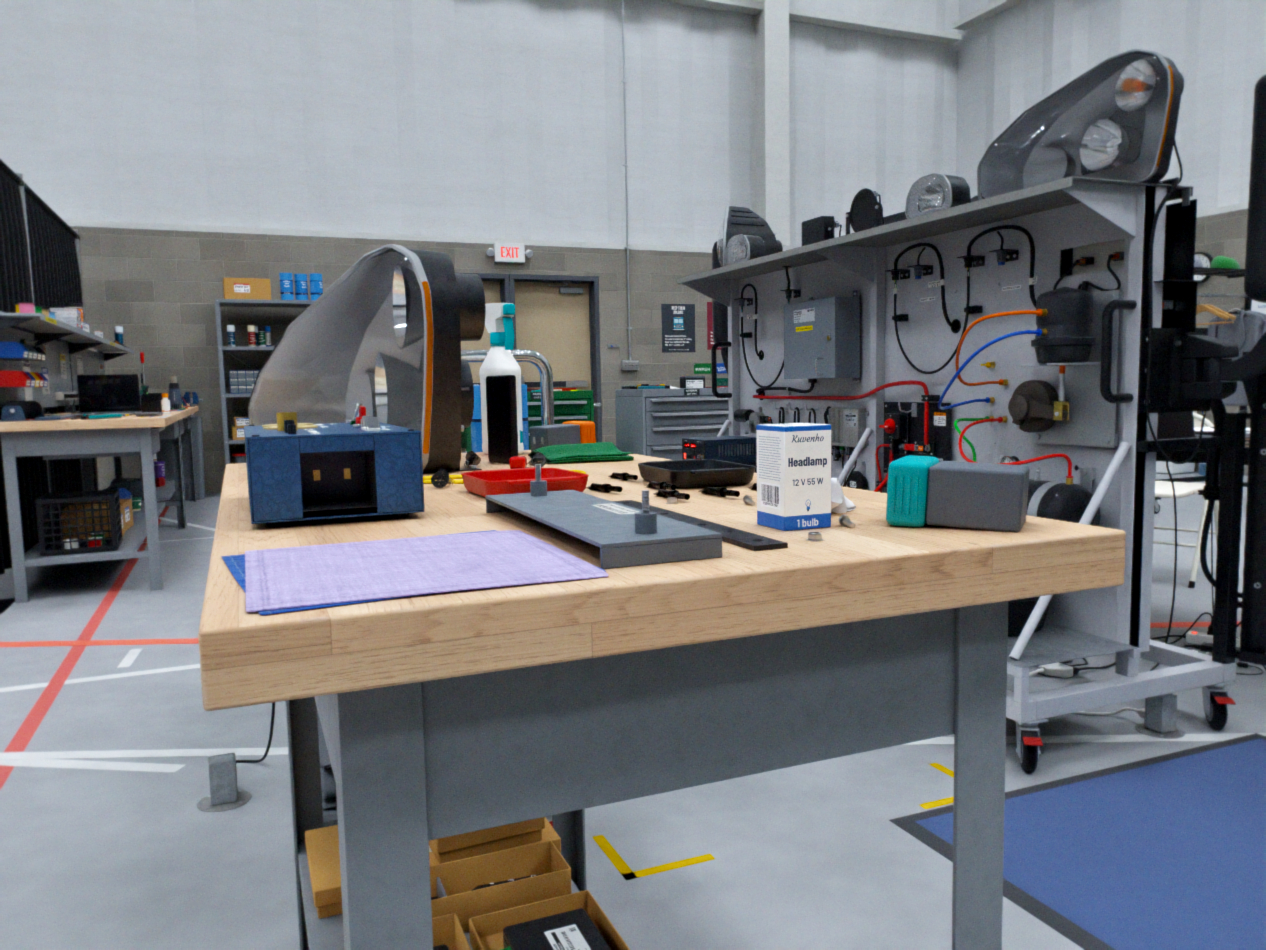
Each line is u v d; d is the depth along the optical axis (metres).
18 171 8.483
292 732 1.631
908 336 3.327
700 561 0.645
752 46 11.201
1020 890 1.809
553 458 1.471
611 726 0.642
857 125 11.852
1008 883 1.835
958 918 0.774
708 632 0.602
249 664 0.496
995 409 2.965
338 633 0.513
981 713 0.764
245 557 0.682
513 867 1.487
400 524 0.849
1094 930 1.675
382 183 9.740
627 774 0.650
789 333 3.802
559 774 0.630
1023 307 2.837
